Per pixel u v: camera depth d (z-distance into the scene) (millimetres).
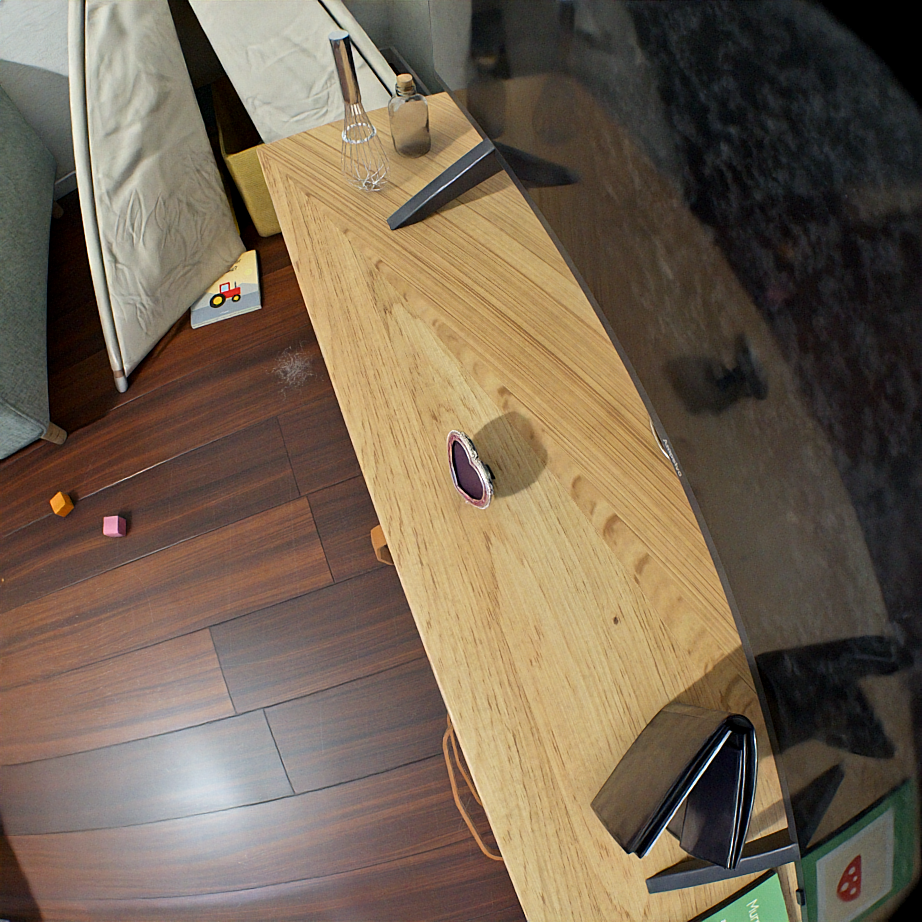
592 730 390
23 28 738
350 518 984
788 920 306
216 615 962
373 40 1215
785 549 256
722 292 238
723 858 252
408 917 799
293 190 538
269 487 1011
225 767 893
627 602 412
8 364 821
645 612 408
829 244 153
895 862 162
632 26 187
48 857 856
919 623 156
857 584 198
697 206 225
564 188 354
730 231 210
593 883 357
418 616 424
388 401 467
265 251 1146
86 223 771
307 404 1044
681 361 306
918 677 158
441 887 811
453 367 470
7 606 1001
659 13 164
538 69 295
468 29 351
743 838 249
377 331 485
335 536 979
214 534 998
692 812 297
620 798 319
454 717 403
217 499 1014
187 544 998
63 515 1029
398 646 925
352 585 956
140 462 1048
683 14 152
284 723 907
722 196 203
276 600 960
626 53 205
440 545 435
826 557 220
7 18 683
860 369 163
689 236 244
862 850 196
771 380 226
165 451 1048
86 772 903
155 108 688
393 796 862
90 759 910
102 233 796
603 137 272
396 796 861
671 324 300
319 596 956
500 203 511
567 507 434
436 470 450
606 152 278
